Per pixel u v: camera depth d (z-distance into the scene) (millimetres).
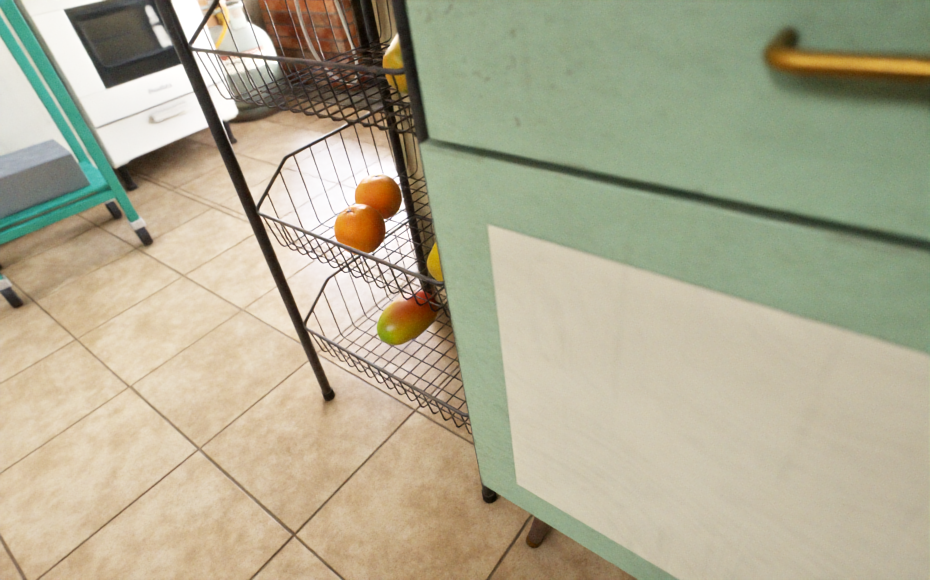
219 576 825
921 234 242
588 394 457
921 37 206
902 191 237
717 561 477
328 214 1700
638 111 292
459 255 461
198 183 2020
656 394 405
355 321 1271
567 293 404
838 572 392
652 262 342
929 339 265
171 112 1988
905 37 209
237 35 2324
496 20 314
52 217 1476
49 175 1484
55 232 1837
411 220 1109
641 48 272
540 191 366
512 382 519
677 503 465
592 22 280
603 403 451
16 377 1256
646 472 468
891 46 213
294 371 1163
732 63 250
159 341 1298
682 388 385
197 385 1162
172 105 2006
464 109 367
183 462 1007
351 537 849
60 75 1743
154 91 1932
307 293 1380
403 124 1020
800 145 252
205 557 852
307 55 2735
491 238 422
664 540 511
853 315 281
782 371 326
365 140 2150
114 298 1470
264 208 1787
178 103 2021
